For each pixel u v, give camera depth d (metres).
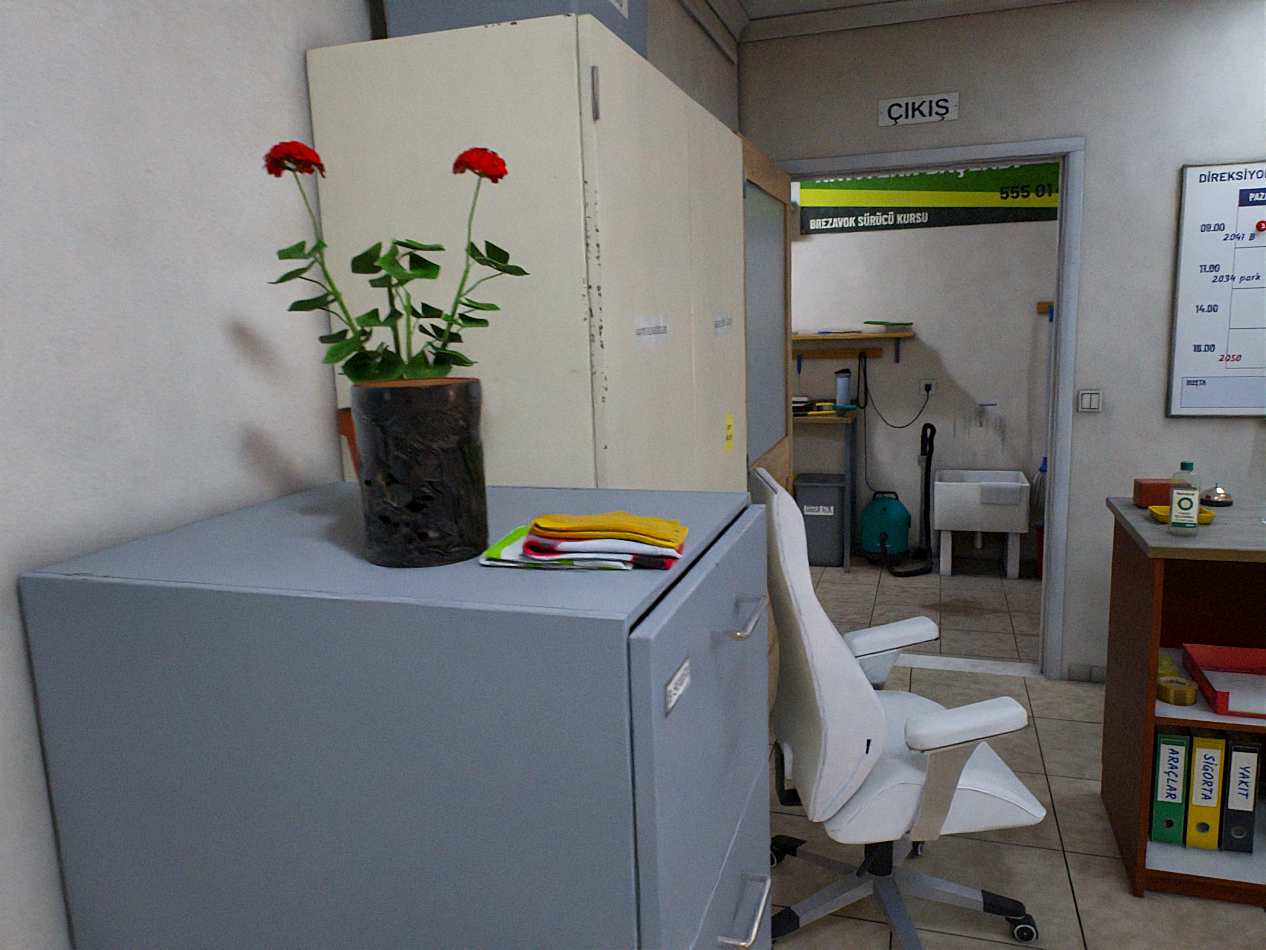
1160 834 2.494
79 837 0.870
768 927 1.170
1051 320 5.200
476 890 0.741
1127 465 3.586
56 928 0.895
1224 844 2.449
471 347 1.212
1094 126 3.423
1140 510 2.597
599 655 0.672
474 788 0.725
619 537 0.817
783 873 2.556
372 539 0.825
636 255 1.276
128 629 0.806
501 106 1.143
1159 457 3.548
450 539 0.816
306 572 0.810
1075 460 3.639
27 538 0.858
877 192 5.419
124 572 0.831
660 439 1.405
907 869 2.328
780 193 3.537
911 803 2.015
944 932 2.298
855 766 2.001
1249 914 2.328
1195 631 2.742
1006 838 2.688
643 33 1.489
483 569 0.800
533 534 0.840
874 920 2.350
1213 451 3.489
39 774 0.874
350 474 1.303
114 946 0.881
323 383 1.265
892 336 5.307
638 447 1.302
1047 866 2.550
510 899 0.733
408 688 0.727
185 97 1.026
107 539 0.940
